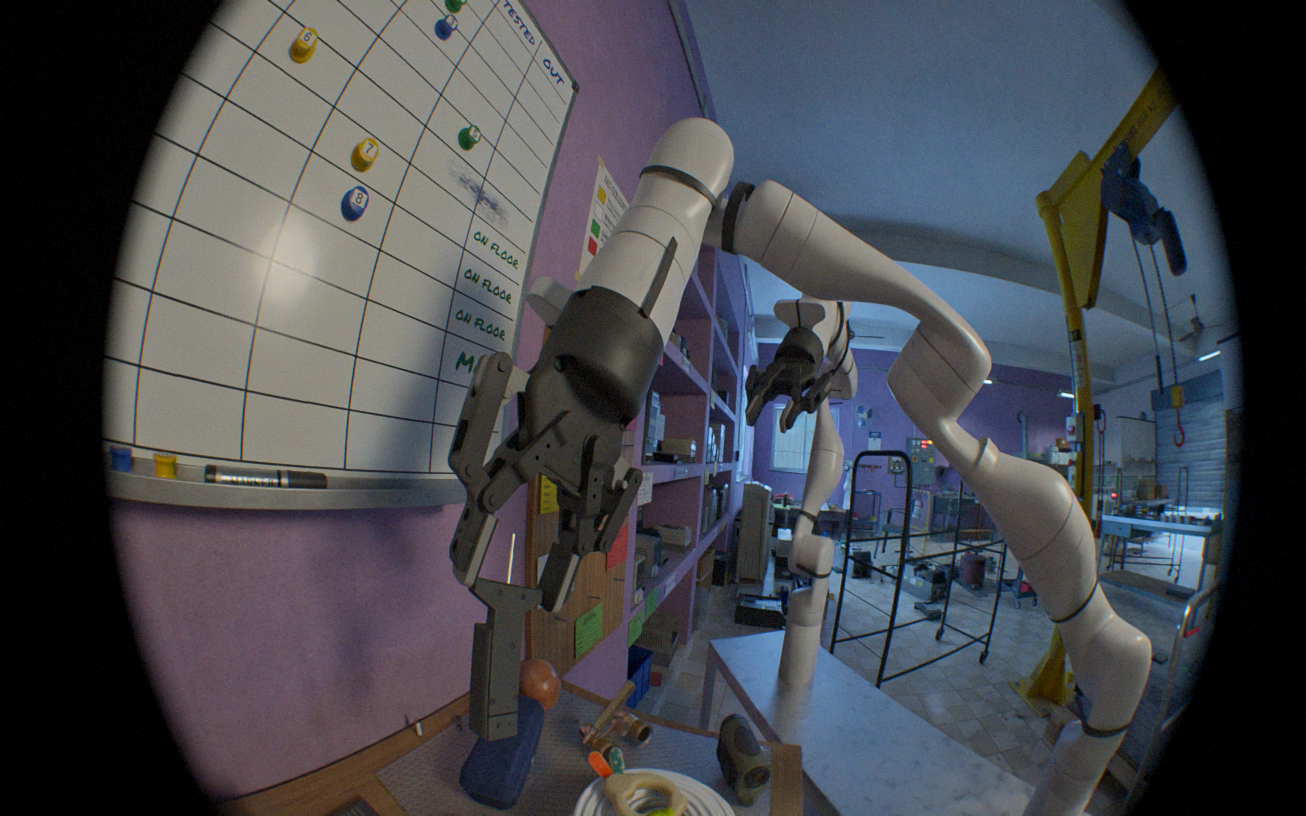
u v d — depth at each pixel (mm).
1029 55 652
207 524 88
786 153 2337
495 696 142
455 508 422
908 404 289
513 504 546
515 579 545
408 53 218
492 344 468
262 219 124
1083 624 149
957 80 1152
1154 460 1710
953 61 1050
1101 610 137
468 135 335
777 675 722
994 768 252
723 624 2481
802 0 1116
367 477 277
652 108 997
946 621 2134
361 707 223
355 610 250
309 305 196
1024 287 2376
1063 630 169
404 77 228
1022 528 201
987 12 627
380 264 273
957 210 2241
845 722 518
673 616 1936
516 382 171
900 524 5754
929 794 276
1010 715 856
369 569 278
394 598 308
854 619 2481
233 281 107
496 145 408
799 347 486
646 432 1159
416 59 232
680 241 230
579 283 212
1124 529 1188
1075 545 153
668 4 1032
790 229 258
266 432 158
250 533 136
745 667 764
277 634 144
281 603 158
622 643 1007
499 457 174
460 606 417
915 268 2905
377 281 273
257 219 118
